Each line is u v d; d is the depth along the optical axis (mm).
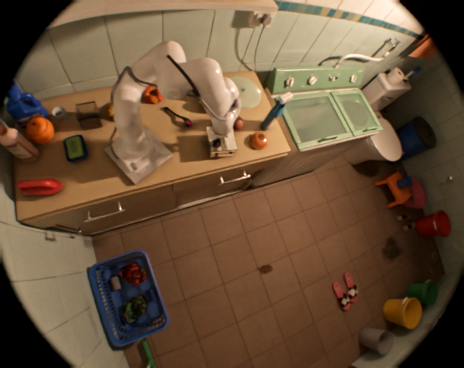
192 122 970
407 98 2271
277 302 1649
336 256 1907
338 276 1851
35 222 729
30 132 690
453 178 2006
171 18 729
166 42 521
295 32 991
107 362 983
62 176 755
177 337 1395
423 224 2198
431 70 1877
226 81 614
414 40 1290
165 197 1158
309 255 1841
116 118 589
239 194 1846
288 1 807
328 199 2073
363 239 2043
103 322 1163
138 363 1277
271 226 1832
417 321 1642
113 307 1350
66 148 778
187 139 938
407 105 2296
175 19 738
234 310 1550
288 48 1089
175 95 520
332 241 1943
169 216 1639
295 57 1177
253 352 1486
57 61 694
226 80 615
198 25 797
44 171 741
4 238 563
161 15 703
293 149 1169
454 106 1801
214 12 766
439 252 2296
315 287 1765
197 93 531
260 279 1671
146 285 1447
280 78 1158
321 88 1326
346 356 1640
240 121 955
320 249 1886
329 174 2171
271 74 1161
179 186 961
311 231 1920
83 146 806
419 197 2370
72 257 1066
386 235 2138
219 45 931
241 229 1755
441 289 1981
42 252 794
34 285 659
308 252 1847
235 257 1673
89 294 1120
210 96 554
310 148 1179
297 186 2025
